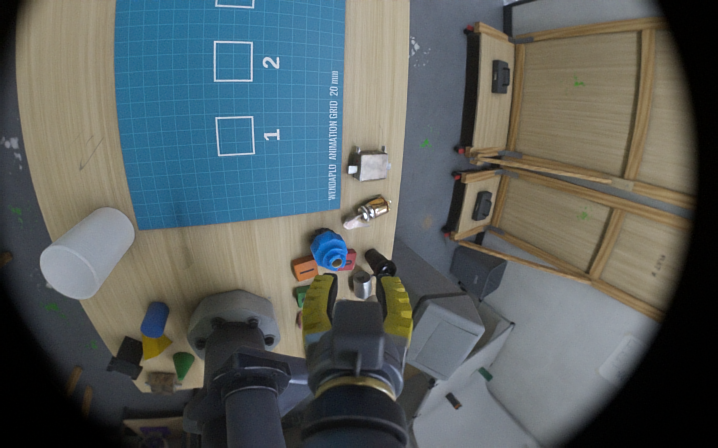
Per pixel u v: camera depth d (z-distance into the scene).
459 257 1.836
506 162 1.297
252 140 0.301
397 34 0.356
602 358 0.845
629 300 0.752
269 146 0.312
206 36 0.247
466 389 1.541
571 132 1.145
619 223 0.867
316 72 0.312
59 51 0.180
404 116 0.399
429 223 1.664
